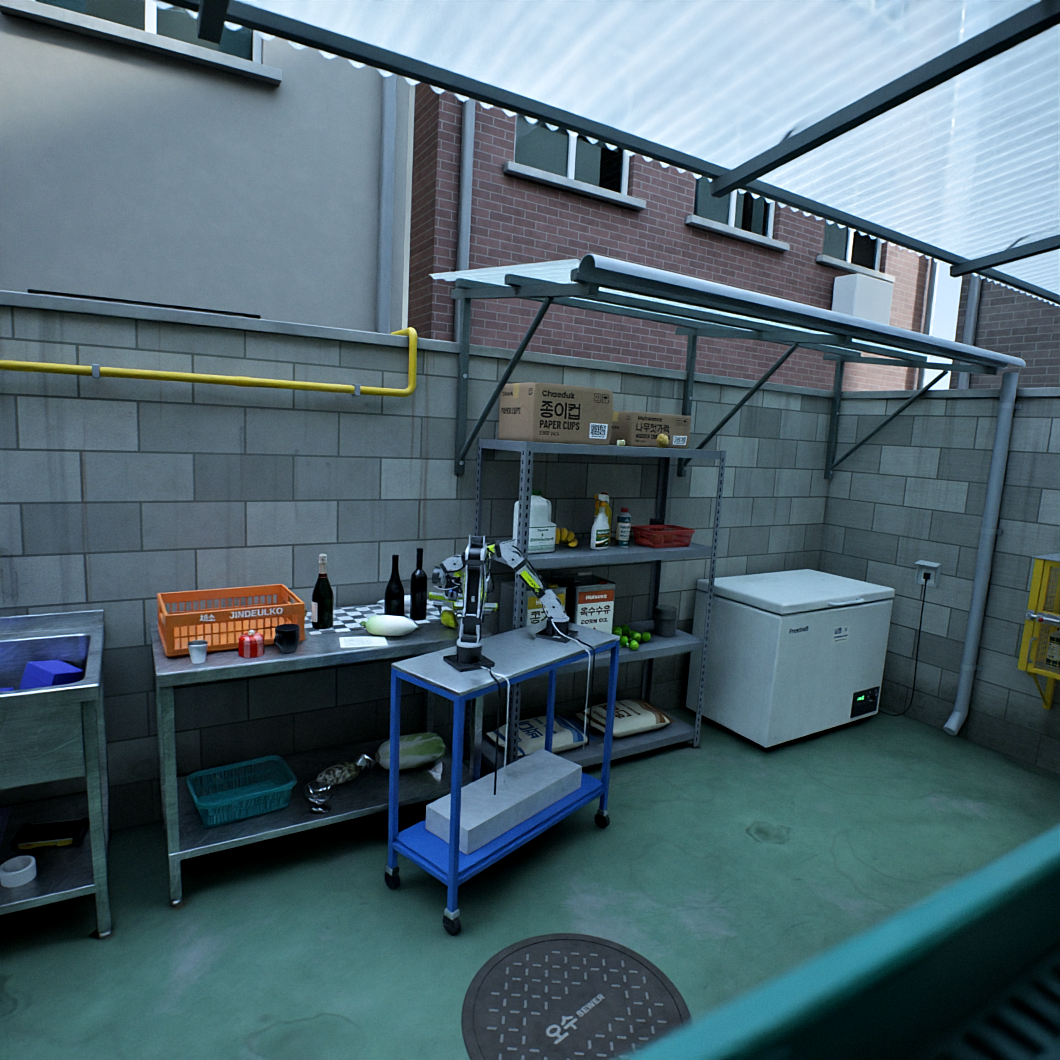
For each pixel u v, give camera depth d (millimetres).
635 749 3622
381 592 3255
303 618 2593
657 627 3836
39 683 2345
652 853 2849
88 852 2314
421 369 3191
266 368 2836
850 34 1436
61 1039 1814
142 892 2430
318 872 2611
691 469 4190
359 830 2905
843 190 2178
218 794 2722
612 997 2085
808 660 3871
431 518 3333
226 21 1302
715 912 2499
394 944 2262
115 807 2778
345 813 2662
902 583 4466
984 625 4029
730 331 3726
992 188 2150
